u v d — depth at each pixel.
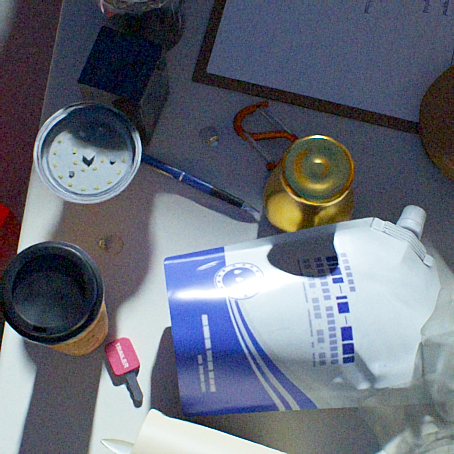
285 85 0.951
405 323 0.849
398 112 0.944
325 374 0.822
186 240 0.911
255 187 0.927
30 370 0.875
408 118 0.943
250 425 0.863
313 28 0.970
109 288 0.897
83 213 0.918
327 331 0.816
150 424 0.793
